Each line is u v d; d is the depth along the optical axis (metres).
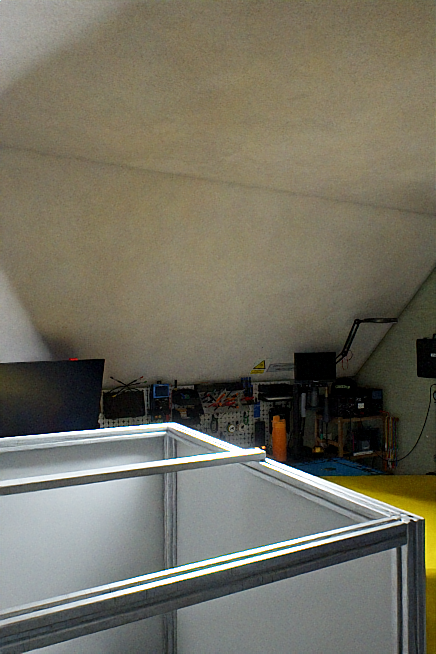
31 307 1.981
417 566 0.685
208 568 0.553
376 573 0.766
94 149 1.540
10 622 0.441
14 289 1.894
